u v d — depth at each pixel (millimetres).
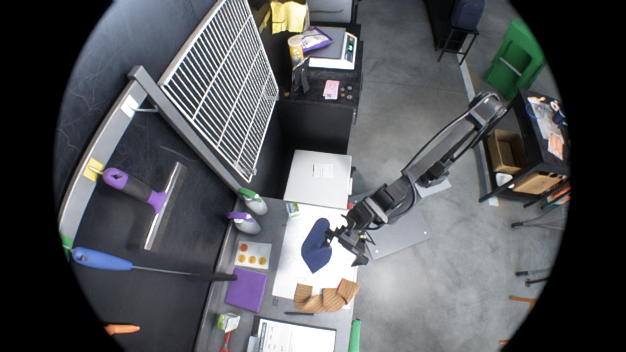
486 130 1800
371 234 1739
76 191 302
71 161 315
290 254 960
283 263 945
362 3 3270
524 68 1954
